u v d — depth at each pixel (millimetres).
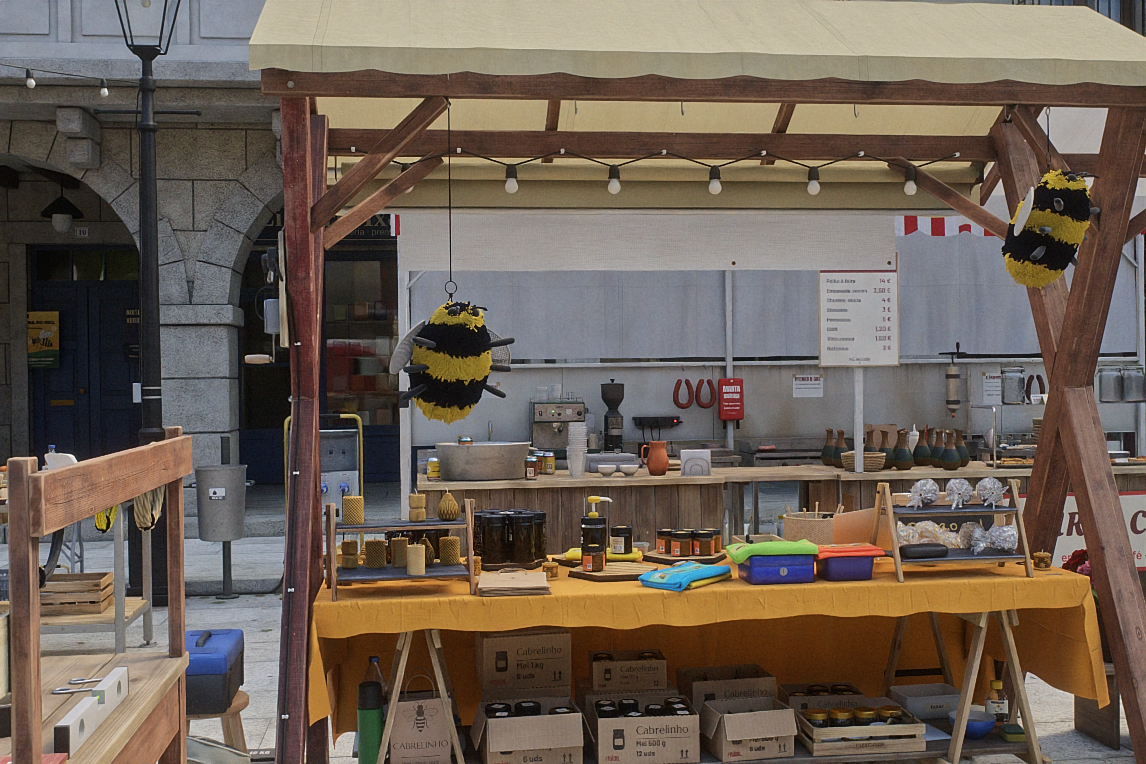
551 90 3419
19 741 1595
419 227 4609
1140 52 3636
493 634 4031
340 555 4233
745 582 3795
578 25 3582
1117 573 3818
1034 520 4269
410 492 8147
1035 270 3580
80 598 6094
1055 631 4031
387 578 3583
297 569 3557
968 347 8650
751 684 4147
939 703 4244
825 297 6267
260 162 10633
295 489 3641
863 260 4816
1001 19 3922
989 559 3821
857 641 4590
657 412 8390
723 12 3819
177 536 2598
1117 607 3775
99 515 2050
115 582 5946
